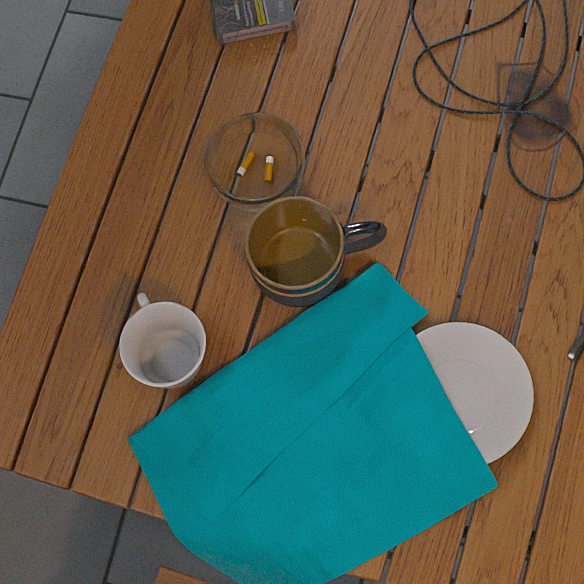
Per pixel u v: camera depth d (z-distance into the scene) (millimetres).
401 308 1132
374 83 1220
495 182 1172
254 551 1072
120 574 1797
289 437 1099
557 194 1163
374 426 1088
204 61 1244
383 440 1081
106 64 1253
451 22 1238
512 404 1083
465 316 1128
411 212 1168
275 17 1230
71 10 2153
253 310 1146
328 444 1095
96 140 1222
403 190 1176
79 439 1116
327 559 1058
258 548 1069
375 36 1239
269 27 1233
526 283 1905
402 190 1176
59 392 1133
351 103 1214
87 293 1165
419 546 1058
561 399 1093
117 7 2146
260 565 1081
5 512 1843
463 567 1048
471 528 1060
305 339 1123
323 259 1152
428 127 1198
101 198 1199
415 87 1215
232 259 1165
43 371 1144
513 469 1075
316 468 1088
